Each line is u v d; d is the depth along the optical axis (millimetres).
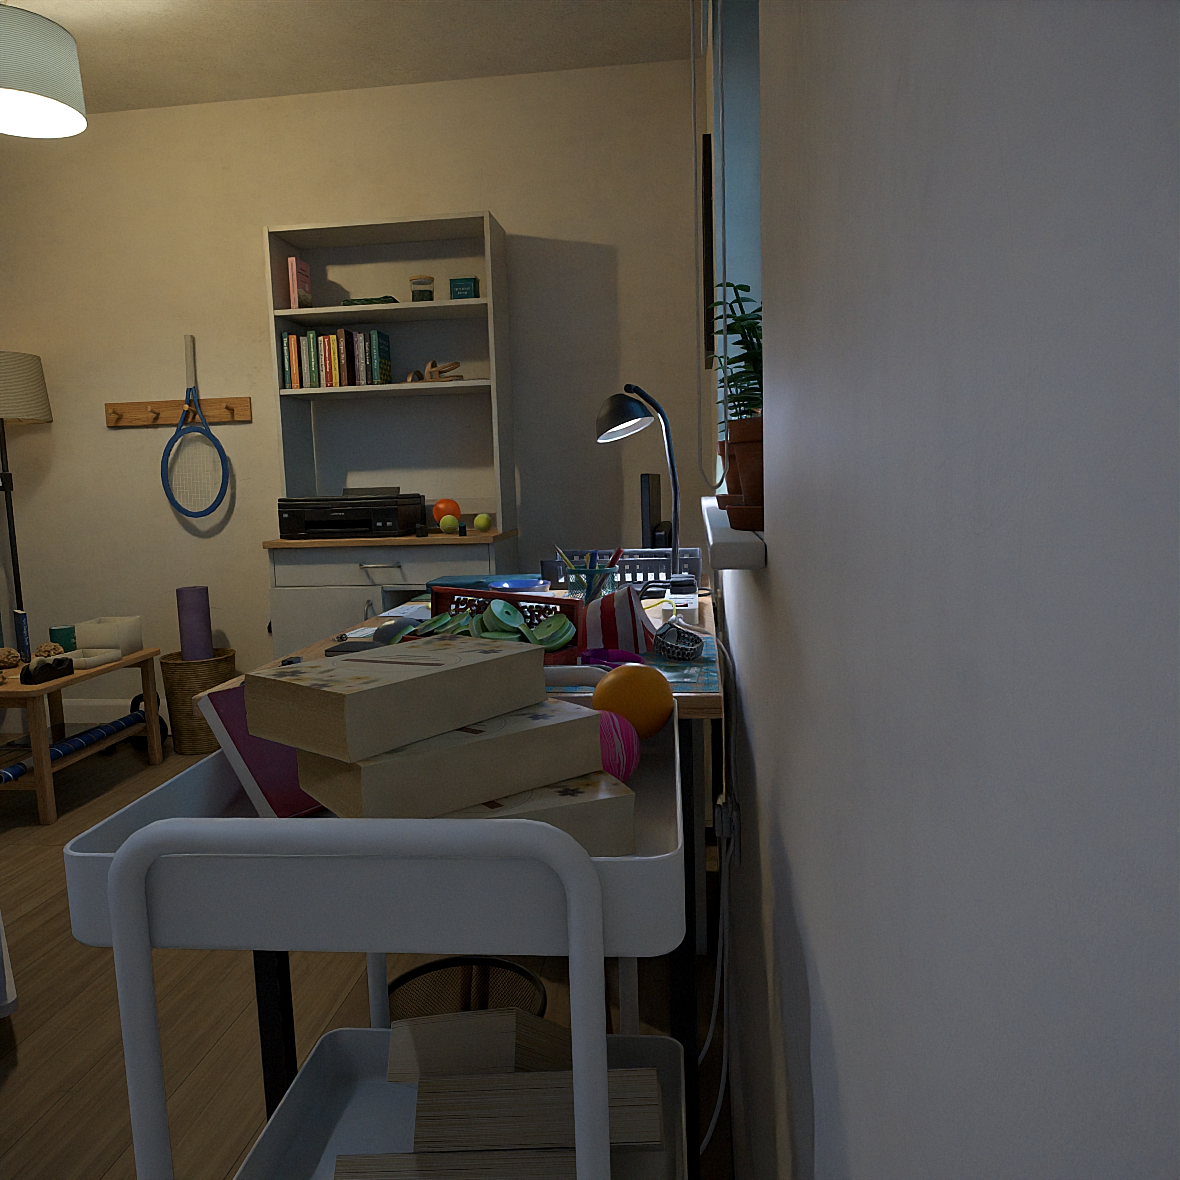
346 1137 773
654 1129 609
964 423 178
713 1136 1317
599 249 3188
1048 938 139
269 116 3275
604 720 684
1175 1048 101
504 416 3130
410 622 1336
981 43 163
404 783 529
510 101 3164
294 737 551
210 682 3293
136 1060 465
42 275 3457
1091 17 118
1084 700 124
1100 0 115
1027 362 143
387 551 2989
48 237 3435
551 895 452
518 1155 611
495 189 3208
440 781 544
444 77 3156
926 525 209
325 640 1376
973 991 178
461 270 3225
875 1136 285
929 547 207
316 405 3385
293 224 3313
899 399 235
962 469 180
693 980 1024
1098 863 121
